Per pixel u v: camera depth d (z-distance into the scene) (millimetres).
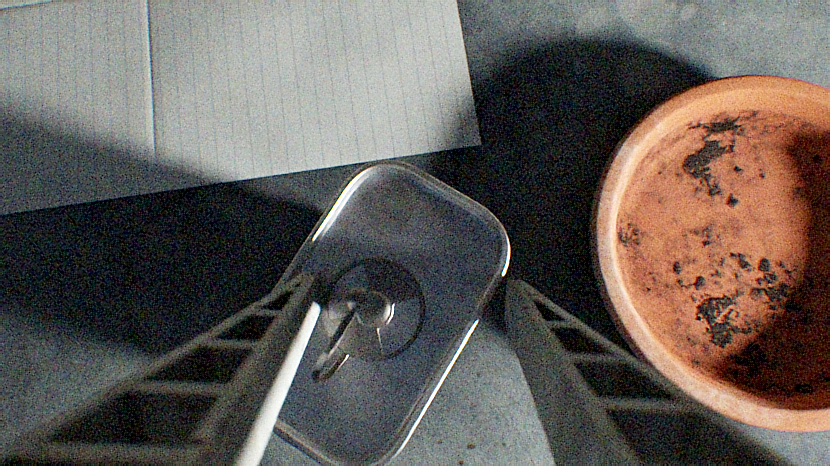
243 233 259
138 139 268
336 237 150
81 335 252
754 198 248
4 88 275
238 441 77
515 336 129
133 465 62
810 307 238
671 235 246
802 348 235
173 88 273
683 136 250
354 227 151
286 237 258
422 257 149
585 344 107
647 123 234
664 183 251
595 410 78
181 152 266
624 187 238
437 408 241
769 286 241
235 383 81
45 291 256
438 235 150
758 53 268
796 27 270
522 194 258
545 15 275
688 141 253
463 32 275
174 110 271
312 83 271
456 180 261
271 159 264
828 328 236
